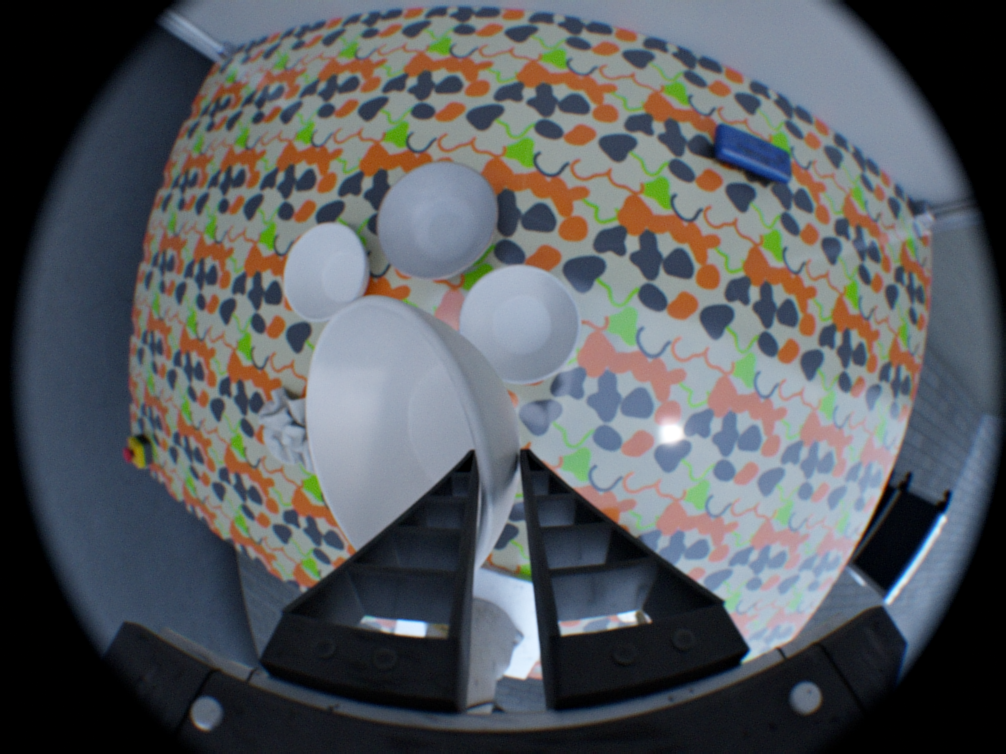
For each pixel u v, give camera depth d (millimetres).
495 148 422
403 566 80
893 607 1157
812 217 376
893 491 986
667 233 413
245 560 1592
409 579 62
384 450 202
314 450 177
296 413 476
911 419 1054
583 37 380
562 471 465
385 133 434
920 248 334
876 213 349
